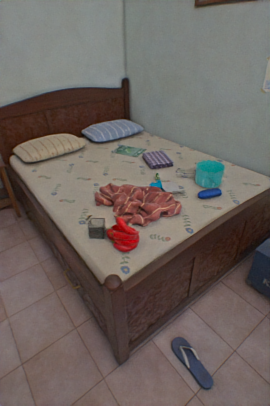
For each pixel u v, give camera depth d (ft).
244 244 5.311
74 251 4.353
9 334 4.436
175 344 4.133
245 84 5.569
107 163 6.542
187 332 4.346
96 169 6.299
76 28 7.244
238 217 4.299
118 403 3.532
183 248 3.597
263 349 4.064
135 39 7.873
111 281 2.882
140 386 3.695
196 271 4.266
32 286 5.300
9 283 5.391
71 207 4.877
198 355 4.025
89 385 3.730
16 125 7.265
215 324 4.447
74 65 7.673
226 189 5.194
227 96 6.024
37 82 7.247
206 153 7.182
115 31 7.981
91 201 5.024
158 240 3.962
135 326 3.810
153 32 7.178
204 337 4.262
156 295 3.782
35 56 6.922
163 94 7.735
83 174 6.123
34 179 5.968
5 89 6.832
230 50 5.569
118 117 9.319
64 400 3.584
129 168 6.232
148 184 5.496
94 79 8.264
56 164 6.637
